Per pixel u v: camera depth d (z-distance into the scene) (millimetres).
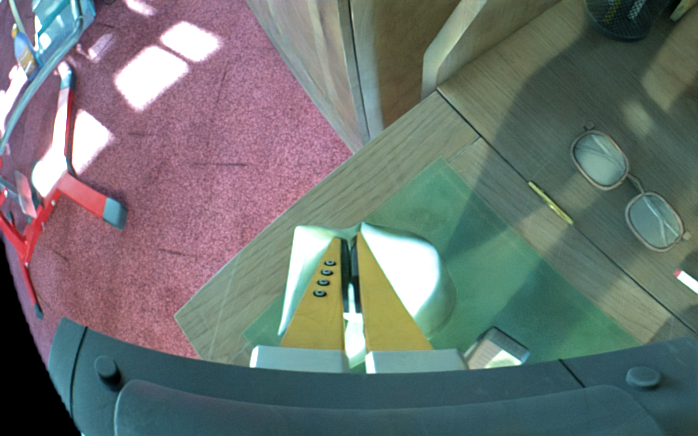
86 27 777
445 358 85
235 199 869
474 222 378
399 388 63
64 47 491
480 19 398
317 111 1058
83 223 593
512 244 382
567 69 486
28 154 493
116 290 590
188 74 930
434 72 407
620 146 466
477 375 72
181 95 898
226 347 244
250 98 991
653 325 390
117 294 588
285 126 1004
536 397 56
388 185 365
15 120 319
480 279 357
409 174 376
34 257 390
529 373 76
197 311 244
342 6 559
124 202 701
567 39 504
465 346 327
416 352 84
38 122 561
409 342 91
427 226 362
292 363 67
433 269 244
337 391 57
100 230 624
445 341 323
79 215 592
